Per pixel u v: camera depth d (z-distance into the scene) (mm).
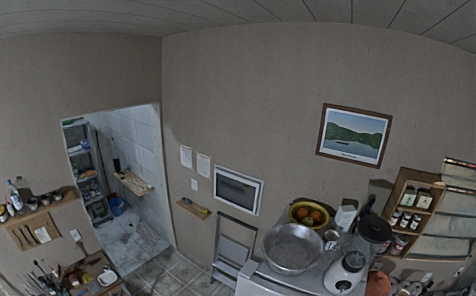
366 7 535
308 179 1111
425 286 512
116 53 1283
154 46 1563
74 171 2262
